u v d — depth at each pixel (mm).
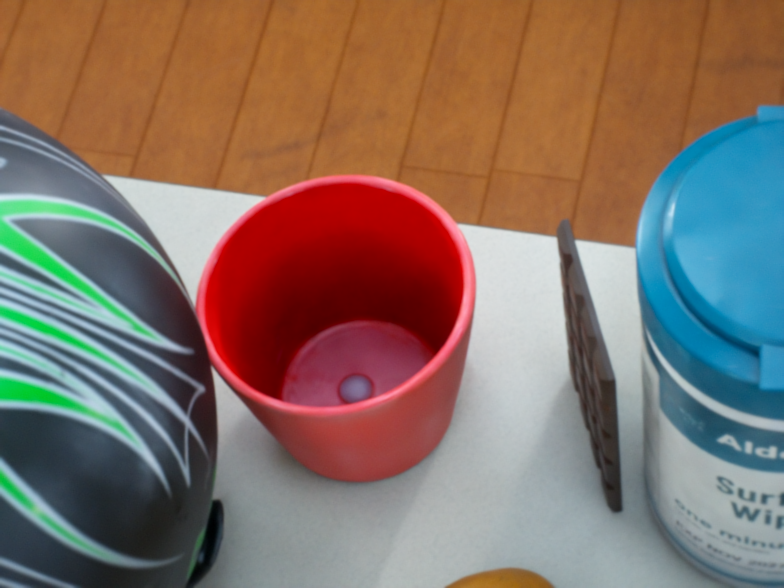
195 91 1933
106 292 745
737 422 741
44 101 1948
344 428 839
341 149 1884
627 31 1908
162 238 986
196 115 1920
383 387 927
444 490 910
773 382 698
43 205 745
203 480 795
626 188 1831
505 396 928
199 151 1901
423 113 1892
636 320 937
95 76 1954
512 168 1854
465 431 922
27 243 730
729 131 753
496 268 958
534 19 1926
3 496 706
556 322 942
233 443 932
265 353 919
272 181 1877
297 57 1937
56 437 717
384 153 1877
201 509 800
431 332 928
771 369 700
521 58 1907
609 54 1898
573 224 1821
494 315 947
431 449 913
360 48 1933
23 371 712
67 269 736
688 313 720
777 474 767
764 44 1884
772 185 730
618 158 1846
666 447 807
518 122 1876
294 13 1961
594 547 890
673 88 1874
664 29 1904
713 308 711
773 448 749
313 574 899
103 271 748
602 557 887
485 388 930
